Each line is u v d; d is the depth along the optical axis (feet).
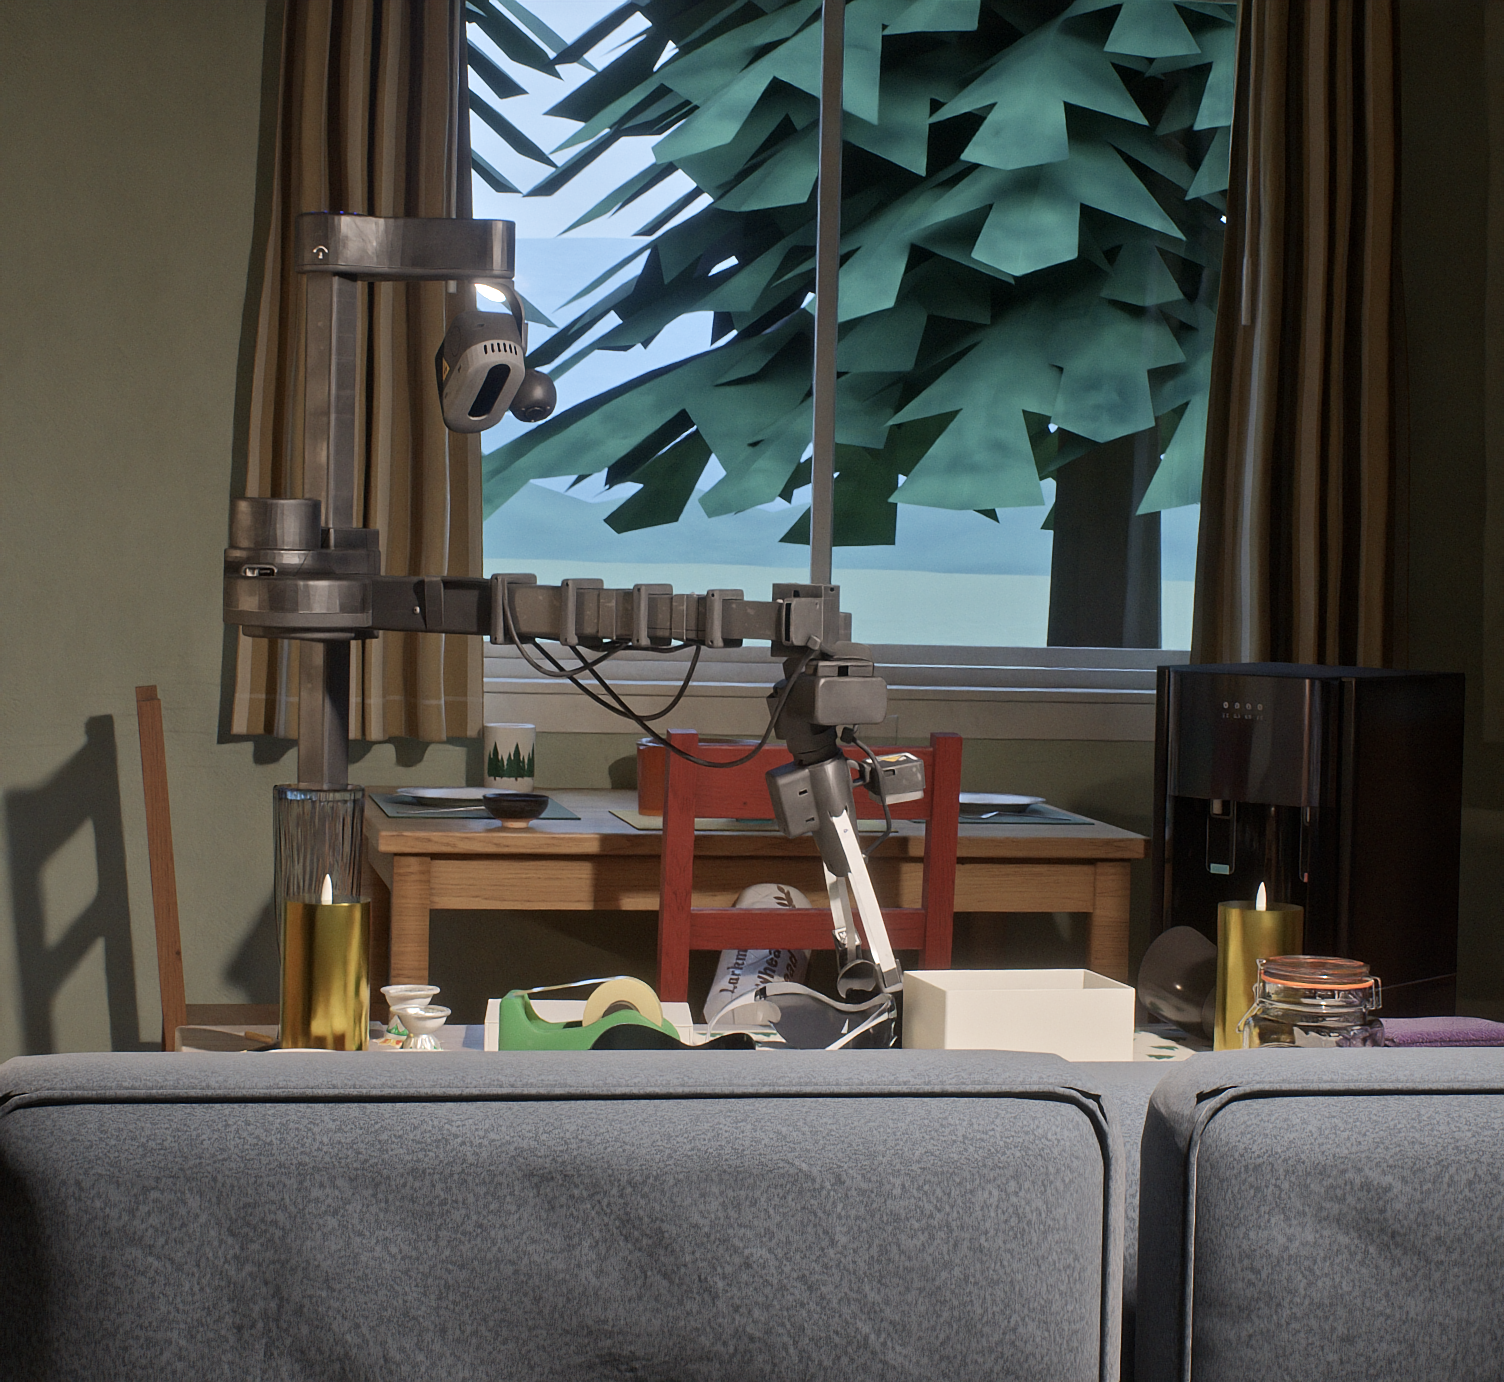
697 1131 6.879
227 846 17.486
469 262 10.328
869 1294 6.903
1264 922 9.513
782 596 9.553
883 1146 6.940
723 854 15.390
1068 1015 9.217
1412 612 18.698
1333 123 18.002
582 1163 6.821
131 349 17.294
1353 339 18.222
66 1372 6.636
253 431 17.142
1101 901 15.828
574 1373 6.821
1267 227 17.867
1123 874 15.843
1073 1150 7.054
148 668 17.373
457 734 17.496
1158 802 15.493
